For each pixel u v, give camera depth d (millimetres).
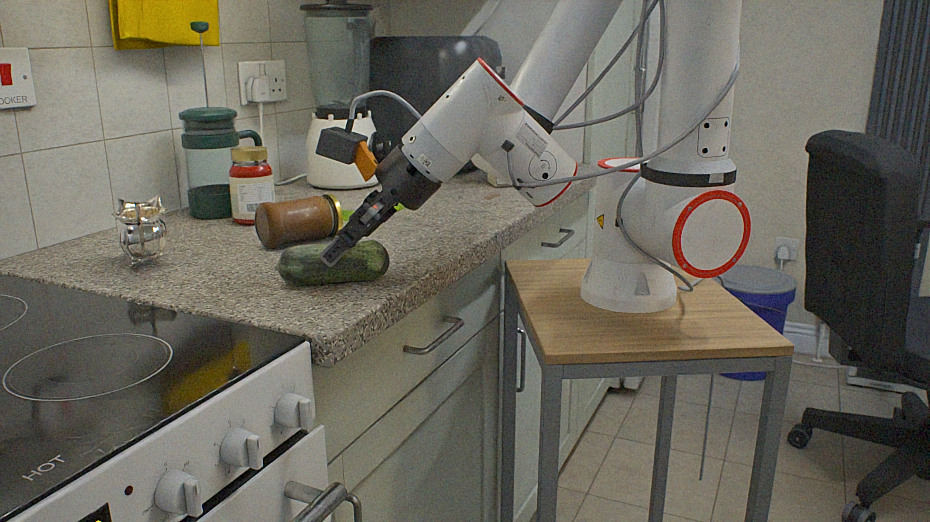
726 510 1936
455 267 1068
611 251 1094
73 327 816
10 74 1032
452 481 1286
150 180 1303
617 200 1051
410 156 882
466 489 1353
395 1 1940
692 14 868
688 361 971
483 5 1841
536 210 1373
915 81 2433
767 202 2808
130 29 1156
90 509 552
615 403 2511
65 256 1083
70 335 794
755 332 1016
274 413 750
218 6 1397
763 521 1058
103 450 571
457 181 1624
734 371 980
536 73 981
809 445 2240
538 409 1716
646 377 2700
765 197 2807
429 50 1616
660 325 1042
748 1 2644
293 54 1620
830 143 1805
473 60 1624
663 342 985
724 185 920
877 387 2576
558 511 1940
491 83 847
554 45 976
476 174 1704
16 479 532
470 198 1455
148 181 1299
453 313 1181
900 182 1576
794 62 2635
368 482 1007
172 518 634
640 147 976
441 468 1234
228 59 1440
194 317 845
